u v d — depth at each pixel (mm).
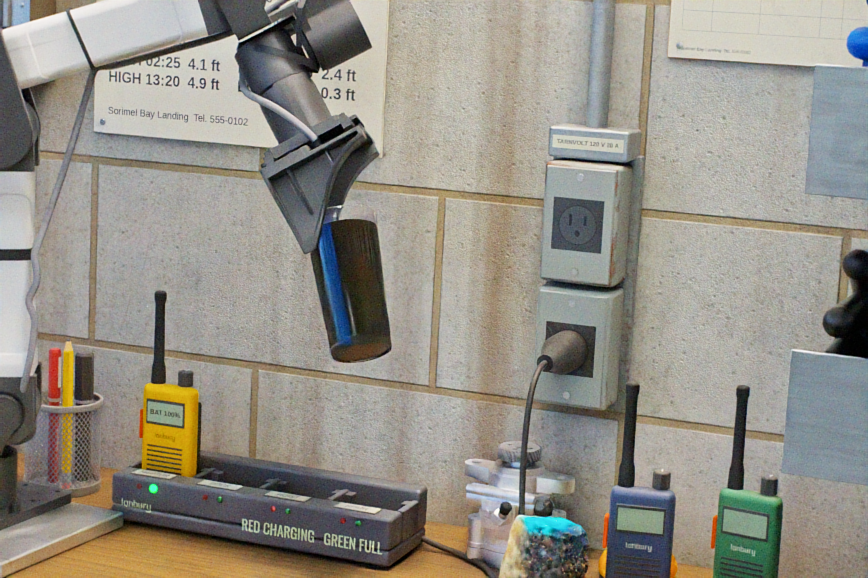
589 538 1845
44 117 2017
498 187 1831
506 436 1864
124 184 1991
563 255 1750
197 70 1934
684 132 1753
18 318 1728
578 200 1737
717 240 1756
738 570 1640
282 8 1727
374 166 1878
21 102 1675
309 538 1758
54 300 2044
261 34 1726
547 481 1744
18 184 1699
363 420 1922
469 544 1768
